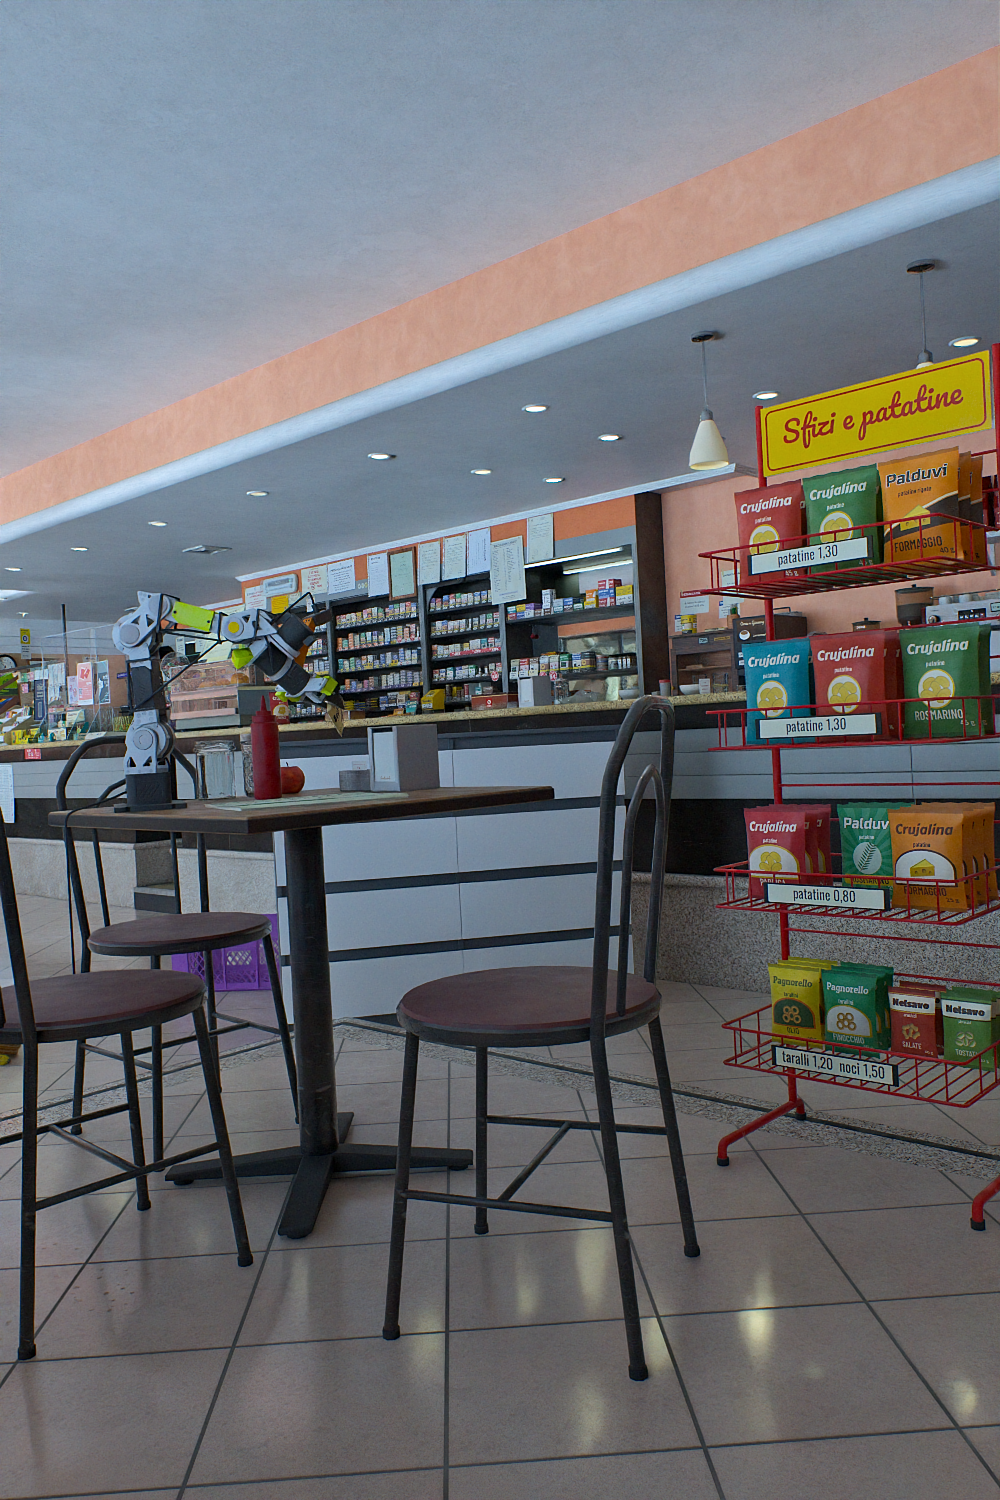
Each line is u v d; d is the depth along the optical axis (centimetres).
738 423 572.1
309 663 948.5
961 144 363.2
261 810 190.3
